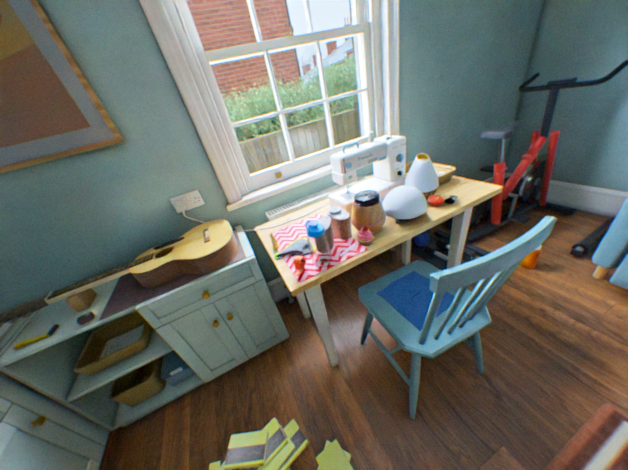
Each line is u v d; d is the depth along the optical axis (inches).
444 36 56.57
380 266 72.49
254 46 44.03
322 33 47.83
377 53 53.46
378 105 59.10
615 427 33.54
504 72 69.72
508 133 52.75
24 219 38.73
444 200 41.90
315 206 51.77
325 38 48.62
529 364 42.39
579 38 61.97
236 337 47.56
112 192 42.17
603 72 60.66
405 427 38.72
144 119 39.75
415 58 55.83
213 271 40.00
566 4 61.70
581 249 58.81
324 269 32.83
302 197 58.95
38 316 40.10
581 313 47.89
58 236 41.59
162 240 49.25
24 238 39.76
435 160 73.24
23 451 32.00
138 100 38.41
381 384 44.85
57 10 31.27
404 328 34.70
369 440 38.32
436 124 67.21
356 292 65.70
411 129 64.23
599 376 38.84
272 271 64.87
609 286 51.39
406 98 59.43
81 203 40.98
